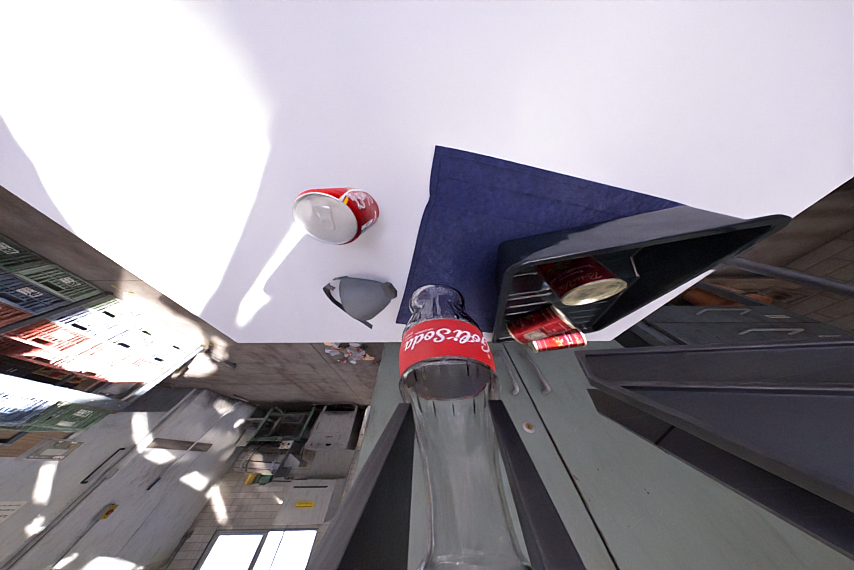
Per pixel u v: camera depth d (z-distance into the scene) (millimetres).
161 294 1424
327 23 159
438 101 194
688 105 198
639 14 158
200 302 425
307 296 413
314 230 194
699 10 156
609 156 230
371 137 215
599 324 471
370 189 255
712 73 182
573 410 515
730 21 160
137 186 250
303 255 333
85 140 215
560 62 176
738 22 161
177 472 2734
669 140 219
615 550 318
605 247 202
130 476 2292
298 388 3135
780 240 1122
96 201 264
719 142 221
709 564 307
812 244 1145
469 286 390
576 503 364
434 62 175
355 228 193
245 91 188
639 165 237
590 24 161
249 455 3282
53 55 171
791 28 163
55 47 167
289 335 534
